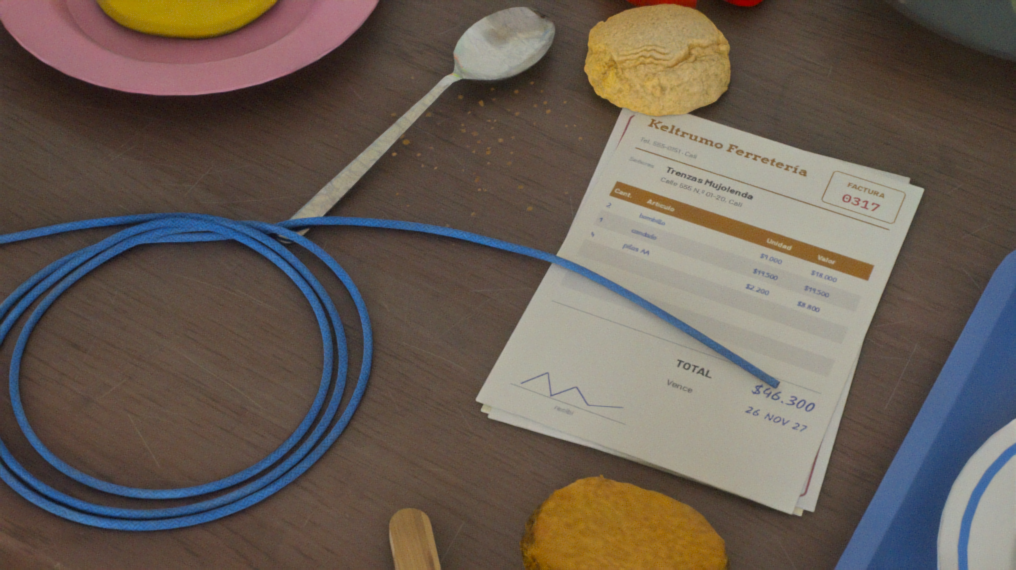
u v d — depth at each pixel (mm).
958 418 830
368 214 916
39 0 980
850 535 810
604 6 1015
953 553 780
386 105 963
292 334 869
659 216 917
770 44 1000
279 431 835
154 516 802
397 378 855
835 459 834
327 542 800
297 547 798
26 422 829
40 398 842
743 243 907
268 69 950
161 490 809
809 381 857
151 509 807
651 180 931
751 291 889
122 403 842
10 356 856
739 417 843
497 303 884
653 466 828
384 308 880
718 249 904
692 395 850
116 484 815
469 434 837
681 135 951
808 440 836
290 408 843
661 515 785
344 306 880
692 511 792
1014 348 866
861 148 954
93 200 917
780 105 972
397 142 947
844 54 997
